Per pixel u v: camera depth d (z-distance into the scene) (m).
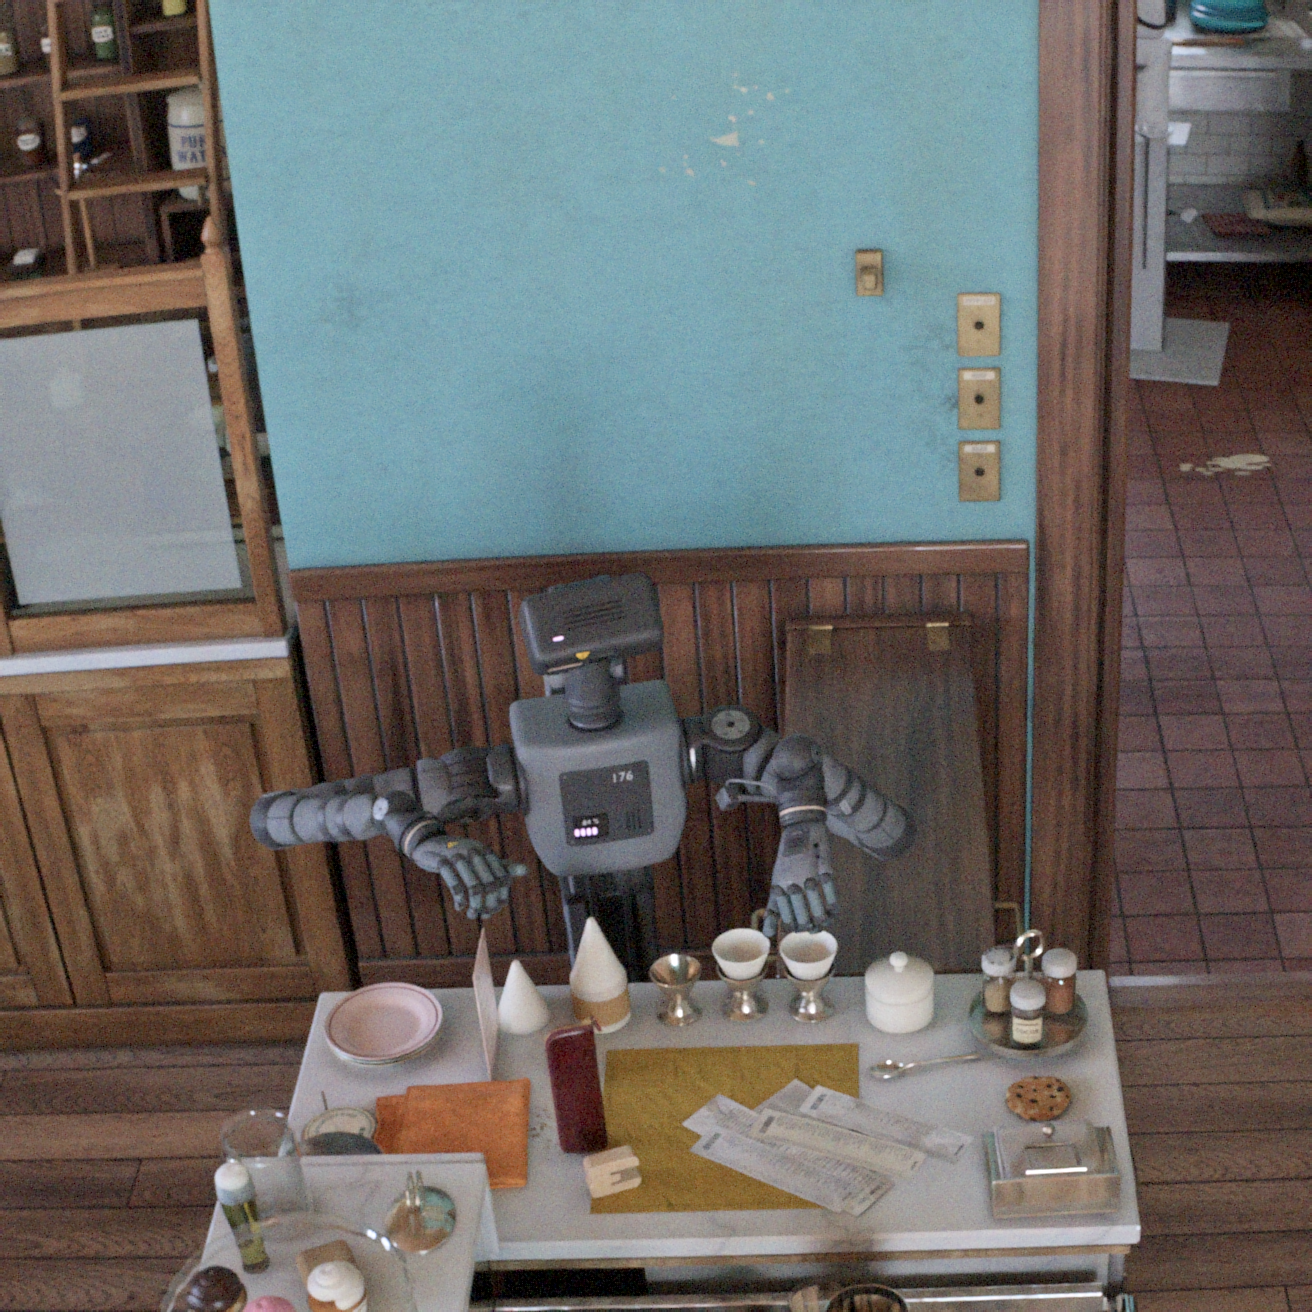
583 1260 2.932
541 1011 3.233
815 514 3.981
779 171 3.589
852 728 3.813
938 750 3.759
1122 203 3.674
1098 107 3.512
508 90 3.481
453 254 3.654
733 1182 2.992
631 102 3.504
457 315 3.723
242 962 4.552
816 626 4.060
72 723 4.181
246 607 4.054
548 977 4.565
